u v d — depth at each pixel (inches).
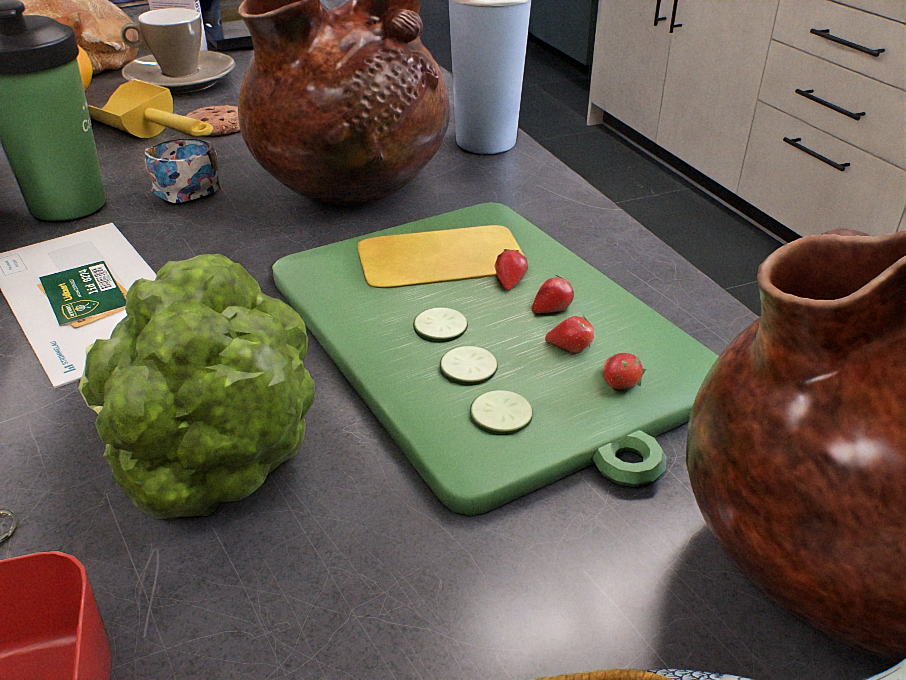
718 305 26.92
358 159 29.16
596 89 131.93
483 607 17.47
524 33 34.29
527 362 23.34
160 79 43.87
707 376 16.96
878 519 13.05
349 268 27.58
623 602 17.57
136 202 33.10
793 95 93.62
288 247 30.11
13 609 16.13
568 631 17.00
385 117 28.54
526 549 18.73
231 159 36.56
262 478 18.86
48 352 24.74
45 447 21.51
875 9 81.41
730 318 26.30
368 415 22.50
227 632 17.00
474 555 18.59
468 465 19.98
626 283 28.04
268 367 17.86
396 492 20.17
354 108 28.13
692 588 17.87
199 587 17.91
